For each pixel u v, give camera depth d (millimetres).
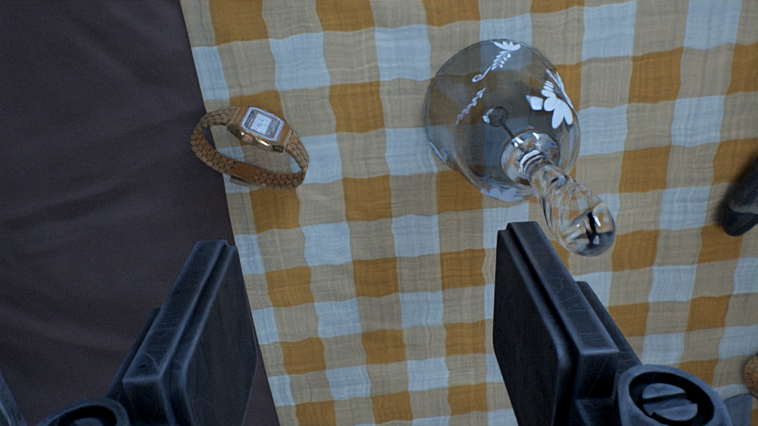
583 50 355
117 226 401
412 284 427
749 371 457
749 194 379
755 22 350
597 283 431
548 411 80
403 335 448
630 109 372
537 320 83
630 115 374
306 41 348
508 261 100
